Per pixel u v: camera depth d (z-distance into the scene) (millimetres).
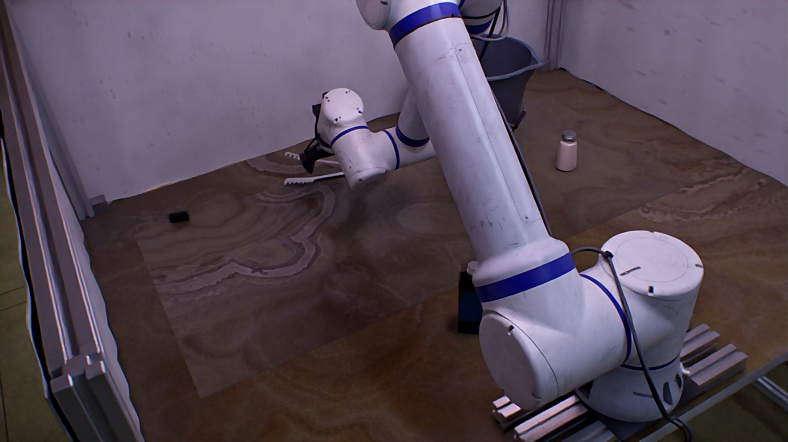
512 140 1118
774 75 1679
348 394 1288
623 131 2017
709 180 1792
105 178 1818
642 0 1965
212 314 1480
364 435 1213
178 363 1372
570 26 2281
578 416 1177
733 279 1486
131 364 1377
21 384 2421
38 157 802
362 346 1384
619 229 1646
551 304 969
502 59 1972
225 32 1771
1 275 2917
